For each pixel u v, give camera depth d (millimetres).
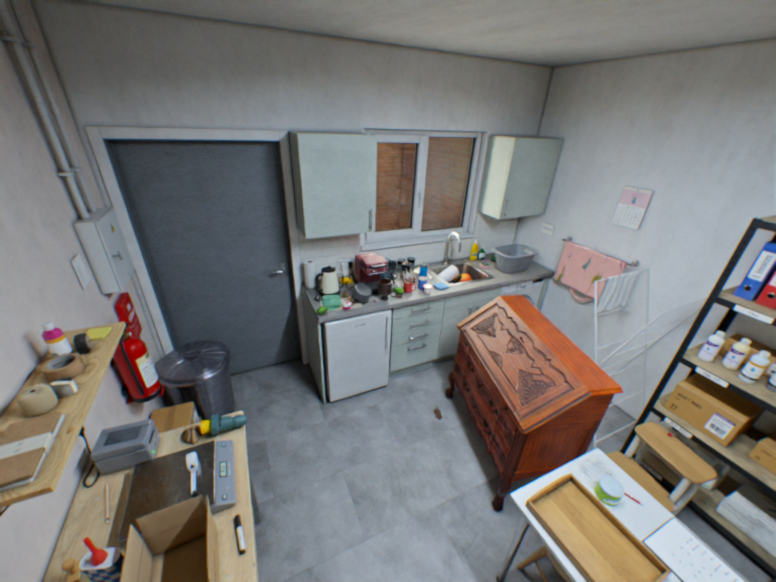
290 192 2489
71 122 1810
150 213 2272
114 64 1817
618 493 1419
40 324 1251
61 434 943
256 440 2494
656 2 1363
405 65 2445
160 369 2326
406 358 3011
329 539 1930
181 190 2288
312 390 2967
